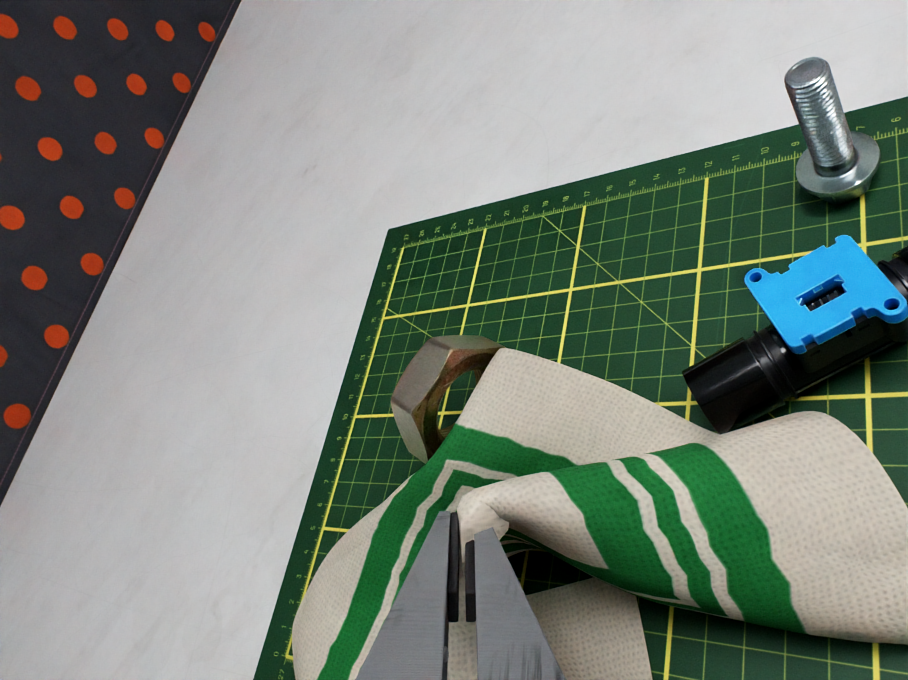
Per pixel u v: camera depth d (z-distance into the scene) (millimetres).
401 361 318
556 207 305
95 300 569
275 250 438
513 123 356
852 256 182
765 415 212
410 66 445
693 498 156
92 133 579
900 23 250
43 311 537
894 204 218
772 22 286
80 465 459
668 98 300
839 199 226
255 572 316
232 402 389
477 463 233
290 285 409
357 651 248
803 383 196
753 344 202
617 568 164
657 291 255
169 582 349
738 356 201
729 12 302
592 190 297
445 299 320
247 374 393
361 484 298
